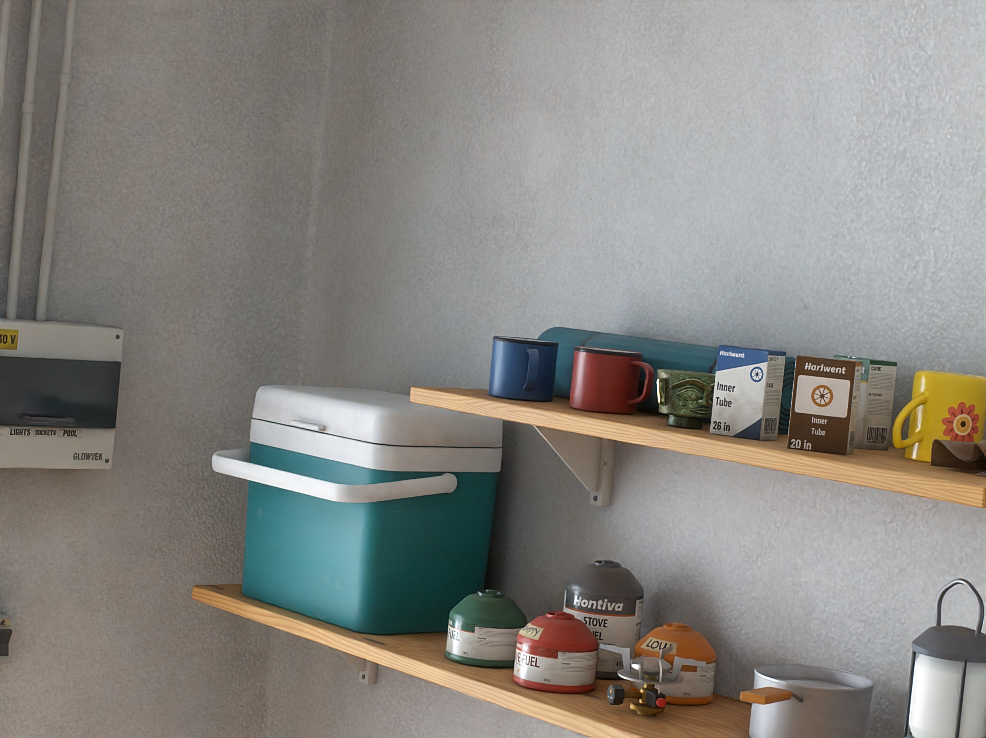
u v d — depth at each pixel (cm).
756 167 284.0
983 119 255.5
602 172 307.3
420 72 341.1
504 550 320.3
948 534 257.0
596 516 305.1
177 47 342.4
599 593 285.5
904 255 264.0
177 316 347.3
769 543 279.1
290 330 361.5
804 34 278.5
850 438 241.4
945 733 228.6
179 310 347.4
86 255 335.8
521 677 275.9
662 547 294.7
